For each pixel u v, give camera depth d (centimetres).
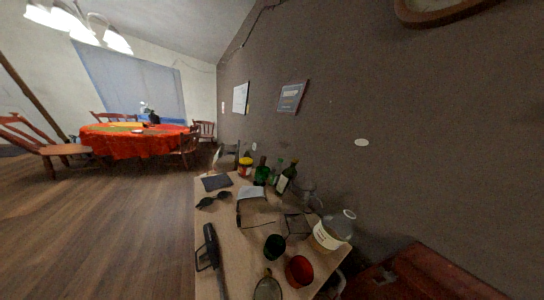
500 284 22.6
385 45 32.7
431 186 28.4
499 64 20.9
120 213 103.4
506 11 20.1
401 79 30.8
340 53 42.6
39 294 58.5
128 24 146.2
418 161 29.7
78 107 187.8
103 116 187.6
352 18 38.6
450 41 24.6
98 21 150.8
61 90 172.1
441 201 27.4
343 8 40.5
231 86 163.2
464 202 24.9
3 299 55.7
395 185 33.6
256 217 44.3
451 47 24.6
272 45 76.1
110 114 194.6
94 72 179.4
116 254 77.3
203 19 115.8
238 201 45.9
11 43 139.0
